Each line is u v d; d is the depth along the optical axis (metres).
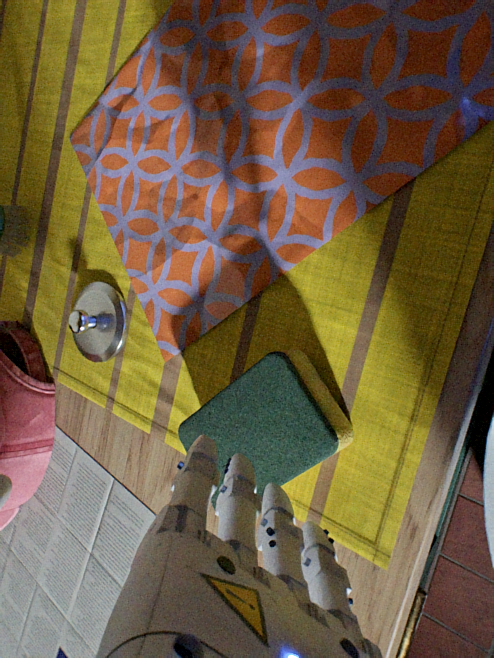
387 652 0.256
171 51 0.348
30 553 0.442
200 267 0.330
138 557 0.121
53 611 0.421
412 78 0.250
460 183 0.238
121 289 0.376
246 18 0.311
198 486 0.162
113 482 0.379
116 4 0.384
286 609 0.120
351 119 0.269
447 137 0.239
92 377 0.395
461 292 0.237
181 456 0.340
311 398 0.251
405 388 0.252
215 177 0.323
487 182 0.231
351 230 0.270
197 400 0.331
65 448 0.414
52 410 0.419
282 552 0.160
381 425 0.259
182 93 0.341
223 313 0.317
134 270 0.366
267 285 0.298
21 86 0.459
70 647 0.407
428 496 0.246
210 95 0.327
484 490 0.755
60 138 0.423
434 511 0.245
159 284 0.351
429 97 0.245
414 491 0.250
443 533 1.089
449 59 0.240
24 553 0.447
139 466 0.364
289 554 0.160
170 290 0.345
